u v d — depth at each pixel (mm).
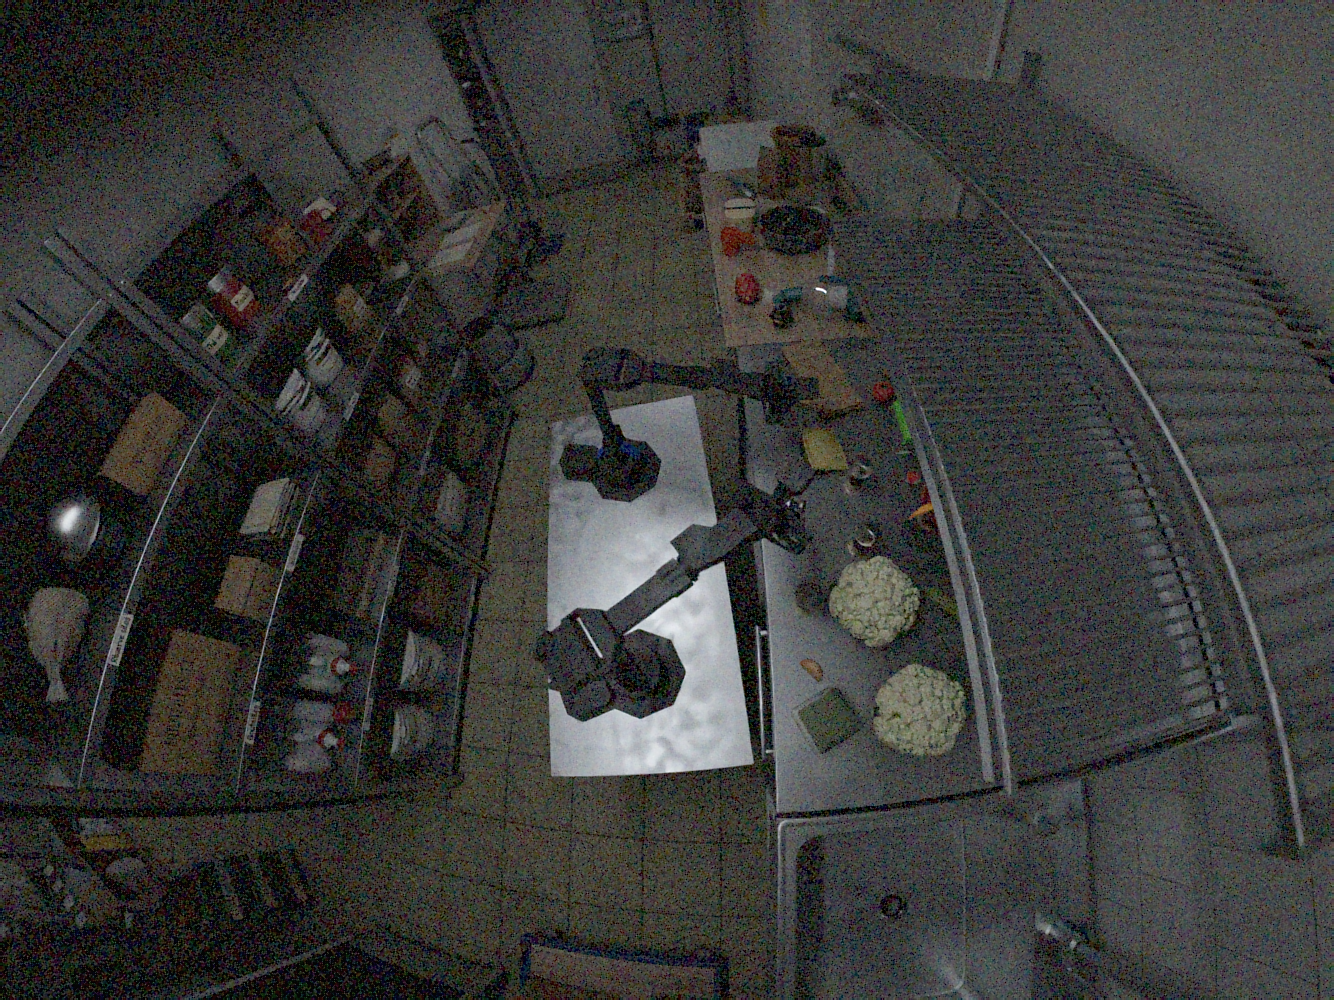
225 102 918
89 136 531
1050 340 624
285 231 1050
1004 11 436
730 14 2660
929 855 765
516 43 2716
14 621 475
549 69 2954
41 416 566
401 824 1554
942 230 749
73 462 655
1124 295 440
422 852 1482
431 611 1761
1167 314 369
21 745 412
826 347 1188
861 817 654
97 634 539
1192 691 328
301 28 1116
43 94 371
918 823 622
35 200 451
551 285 3032
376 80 1657
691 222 3113
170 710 659
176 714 671
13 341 477
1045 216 280
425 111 2123
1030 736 382
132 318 571
